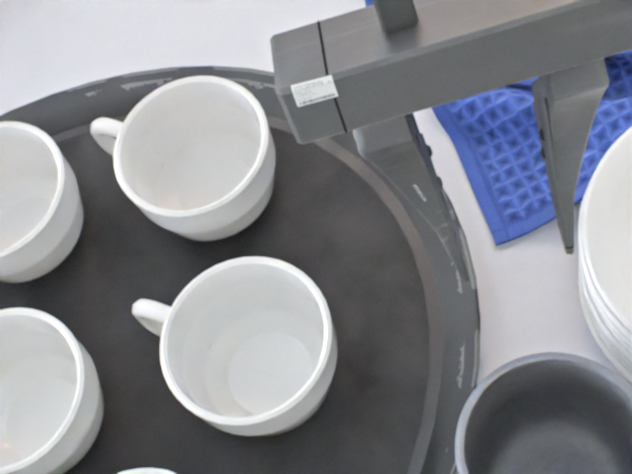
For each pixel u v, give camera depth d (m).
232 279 0.573
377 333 0.598
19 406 0.609
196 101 0.633
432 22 0.354
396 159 0.435
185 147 0.654
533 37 0.348
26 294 0.650
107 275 0.645
